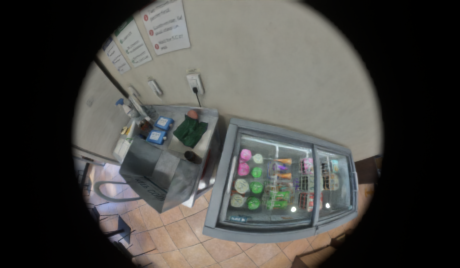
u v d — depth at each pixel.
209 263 0.532
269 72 0.276
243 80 0.343
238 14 0.115
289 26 0.108
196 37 0.193
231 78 0.346
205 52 0.249
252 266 0.492
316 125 0.430
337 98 0.222
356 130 0.275
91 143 0.229
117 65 0.226
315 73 0.198
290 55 0.189
